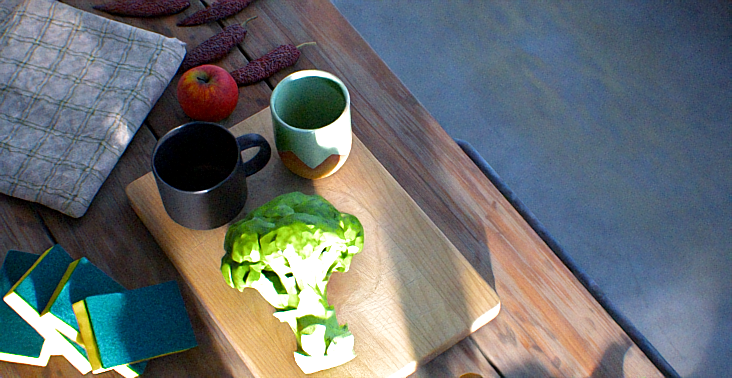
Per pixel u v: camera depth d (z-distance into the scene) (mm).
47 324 1119
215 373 1165
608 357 1166
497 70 2475
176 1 1427
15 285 1124
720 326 2130
